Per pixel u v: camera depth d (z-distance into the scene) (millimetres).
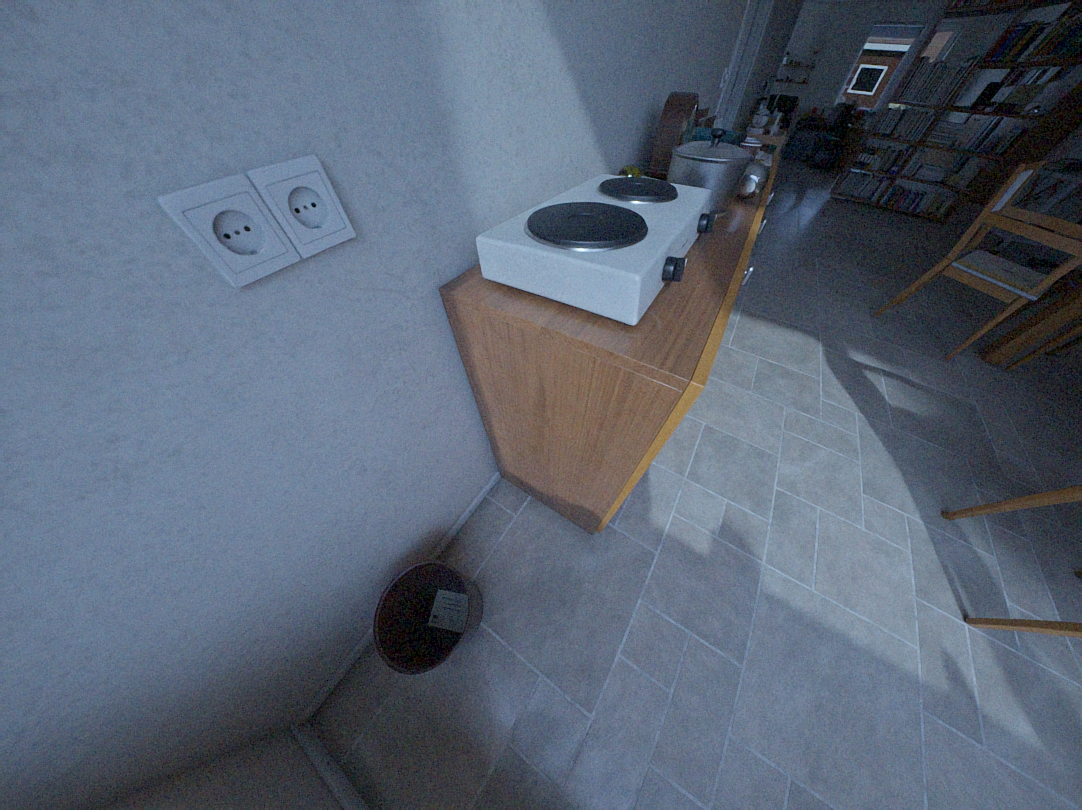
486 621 813
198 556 326
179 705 376
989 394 1259
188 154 195
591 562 900
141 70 160
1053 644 665
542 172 546
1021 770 538
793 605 794
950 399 1247
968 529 879
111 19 143
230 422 301
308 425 381
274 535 405
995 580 776
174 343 237
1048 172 1945
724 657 733
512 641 781
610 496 639
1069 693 604
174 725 381
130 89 160
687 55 857
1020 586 758
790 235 2522
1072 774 529
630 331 360
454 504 883
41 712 247
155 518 275
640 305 335
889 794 541
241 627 418
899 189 2962
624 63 598
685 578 858
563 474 708
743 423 1208
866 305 1769
